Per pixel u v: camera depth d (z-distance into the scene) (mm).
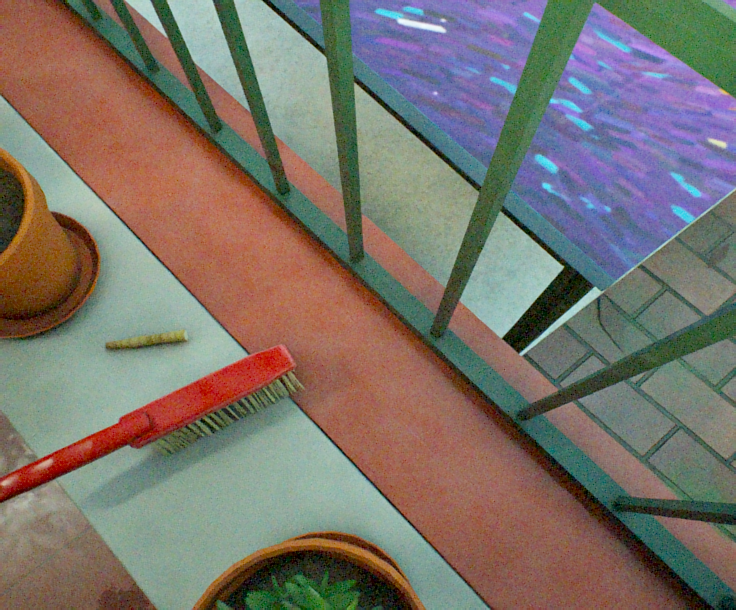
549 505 563
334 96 356
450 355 586
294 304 631
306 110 1332
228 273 643
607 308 1403
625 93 549
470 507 563
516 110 235
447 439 584
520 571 545
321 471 575
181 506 565
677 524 557
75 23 758
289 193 647
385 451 581
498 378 578
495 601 537
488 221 327
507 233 1229
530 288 1188
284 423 590
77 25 757
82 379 606
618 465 575
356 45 570
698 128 536
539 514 561
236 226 662
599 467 550
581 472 549
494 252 1215
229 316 627
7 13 764
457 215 1243
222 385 542
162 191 677
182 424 534
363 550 411
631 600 536
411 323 597
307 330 622
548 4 185
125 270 645
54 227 562
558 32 190
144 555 551
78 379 606
